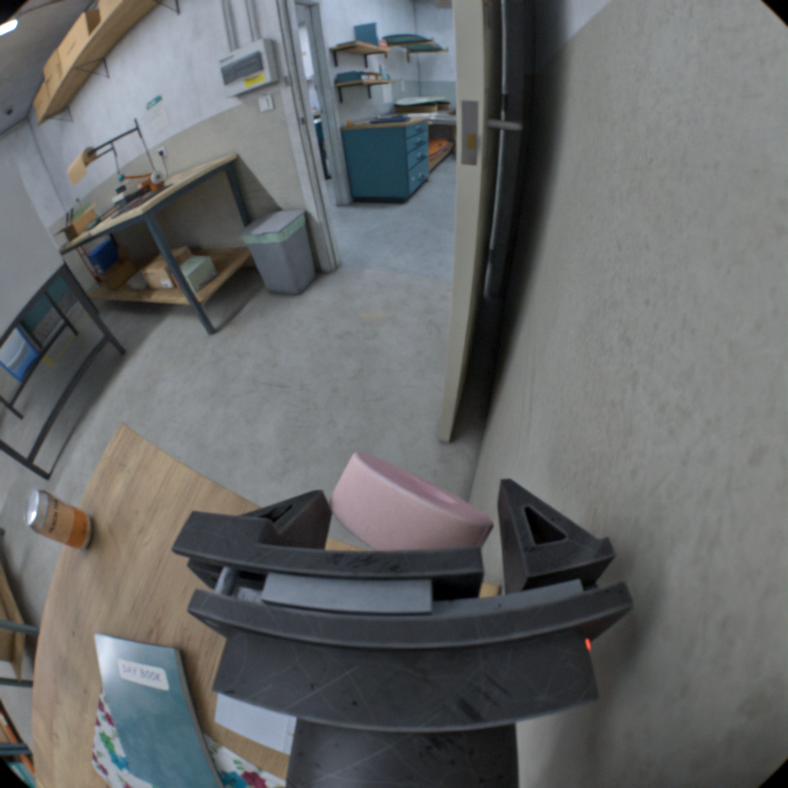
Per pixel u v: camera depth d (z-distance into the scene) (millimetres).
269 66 777
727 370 56
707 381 67
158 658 184
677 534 64
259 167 1348
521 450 384
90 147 836
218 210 1665
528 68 639
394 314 1597
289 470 1136
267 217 1526
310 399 1323
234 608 53
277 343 1546
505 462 488
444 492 148
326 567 64
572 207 280
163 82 806
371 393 1318
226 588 62
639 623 62
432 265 1854
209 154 1292
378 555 66
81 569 243
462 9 170
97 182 1498
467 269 554
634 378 125
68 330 2174
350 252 2029
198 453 1197
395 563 63
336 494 120
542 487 245
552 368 311
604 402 159
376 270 1859
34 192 1251
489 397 1262
